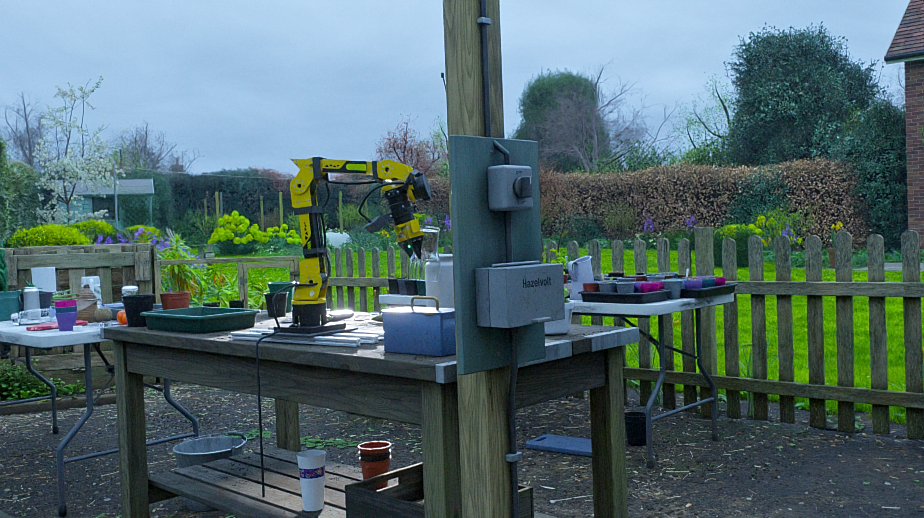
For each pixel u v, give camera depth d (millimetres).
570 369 2227
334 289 13669
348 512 2427
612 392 2343
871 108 20298
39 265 6375
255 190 30384
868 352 6661
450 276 2490
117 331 2888
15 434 5065
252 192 30107
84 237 11488
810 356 4392
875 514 3139
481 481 1783
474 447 1793
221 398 5969
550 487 3624
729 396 4693
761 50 28403
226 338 2494
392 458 4189
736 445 4192
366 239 25527
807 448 4078
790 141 26976
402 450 4328
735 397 4670
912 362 4074
